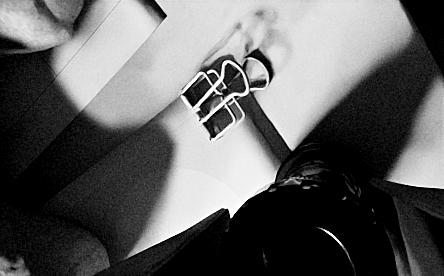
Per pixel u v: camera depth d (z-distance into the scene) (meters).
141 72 0.214
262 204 0.102
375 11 0.172
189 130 0.210
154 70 0.212
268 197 0.101
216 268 0.106
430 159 0.175
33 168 0.250
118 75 0.219
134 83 0.217
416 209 0.079
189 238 0.095
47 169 0.247
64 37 0.205
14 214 0.229
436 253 0.074
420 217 0.077
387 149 0.179
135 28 0.211
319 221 0.097
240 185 0.206
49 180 0.247
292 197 0.099
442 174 0.174
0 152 0.256
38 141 0.245
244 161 0.203
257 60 0.191
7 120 0.250
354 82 0.179
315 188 0.097
